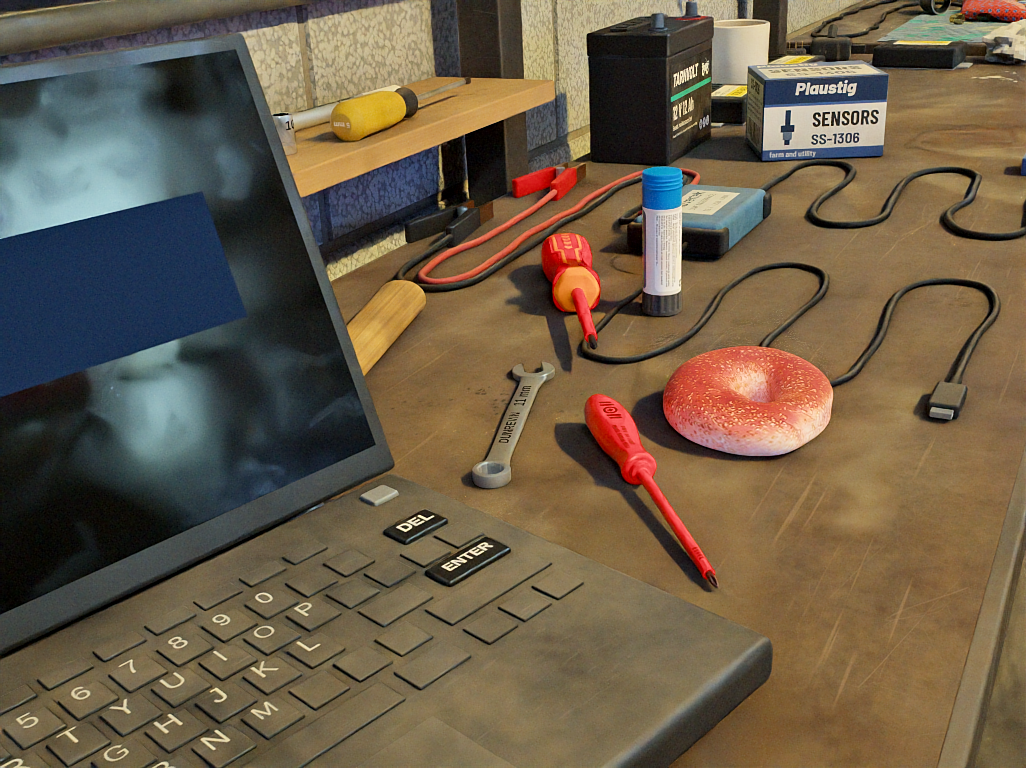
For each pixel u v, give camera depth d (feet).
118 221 1.509
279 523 1.679
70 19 2.286
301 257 1.684
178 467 1.522
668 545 1.649
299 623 1.389
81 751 1.195
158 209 1.547
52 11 2.272
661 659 1.296
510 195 3.584
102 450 1.459
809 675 1.367
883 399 2.069
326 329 1.697
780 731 1.280
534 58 4.166
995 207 3.192
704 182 3.617
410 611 1.405
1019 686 1.678
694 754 1.253
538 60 4.195
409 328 2.527
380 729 1.210
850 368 2.206
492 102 3.118
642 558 1.621
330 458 1.674
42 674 1.326
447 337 2.465
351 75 3.227
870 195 3.375
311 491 1.648
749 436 1.854
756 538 1.655
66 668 1.328
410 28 3.449
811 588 1.533
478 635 1.348
